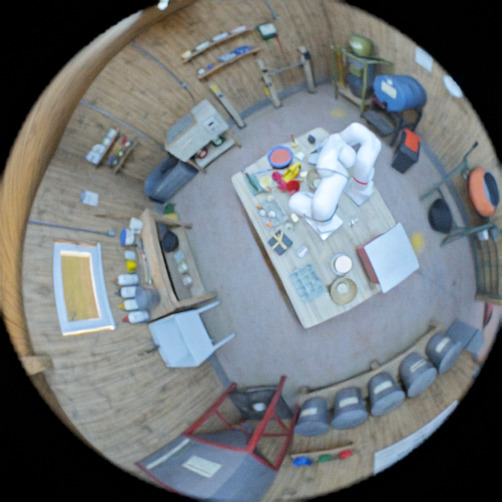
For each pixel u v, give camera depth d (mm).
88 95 529
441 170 983
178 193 2655
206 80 1375
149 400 889
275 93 1791
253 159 2150
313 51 1089
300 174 1046
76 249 1022
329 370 1502
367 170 500
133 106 1196
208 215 2338
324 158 433
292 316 1775
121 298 1378
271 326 1853
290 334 1756
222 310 2119
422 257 1212
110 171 1818
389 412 549
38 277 466
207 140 1858
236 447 591
